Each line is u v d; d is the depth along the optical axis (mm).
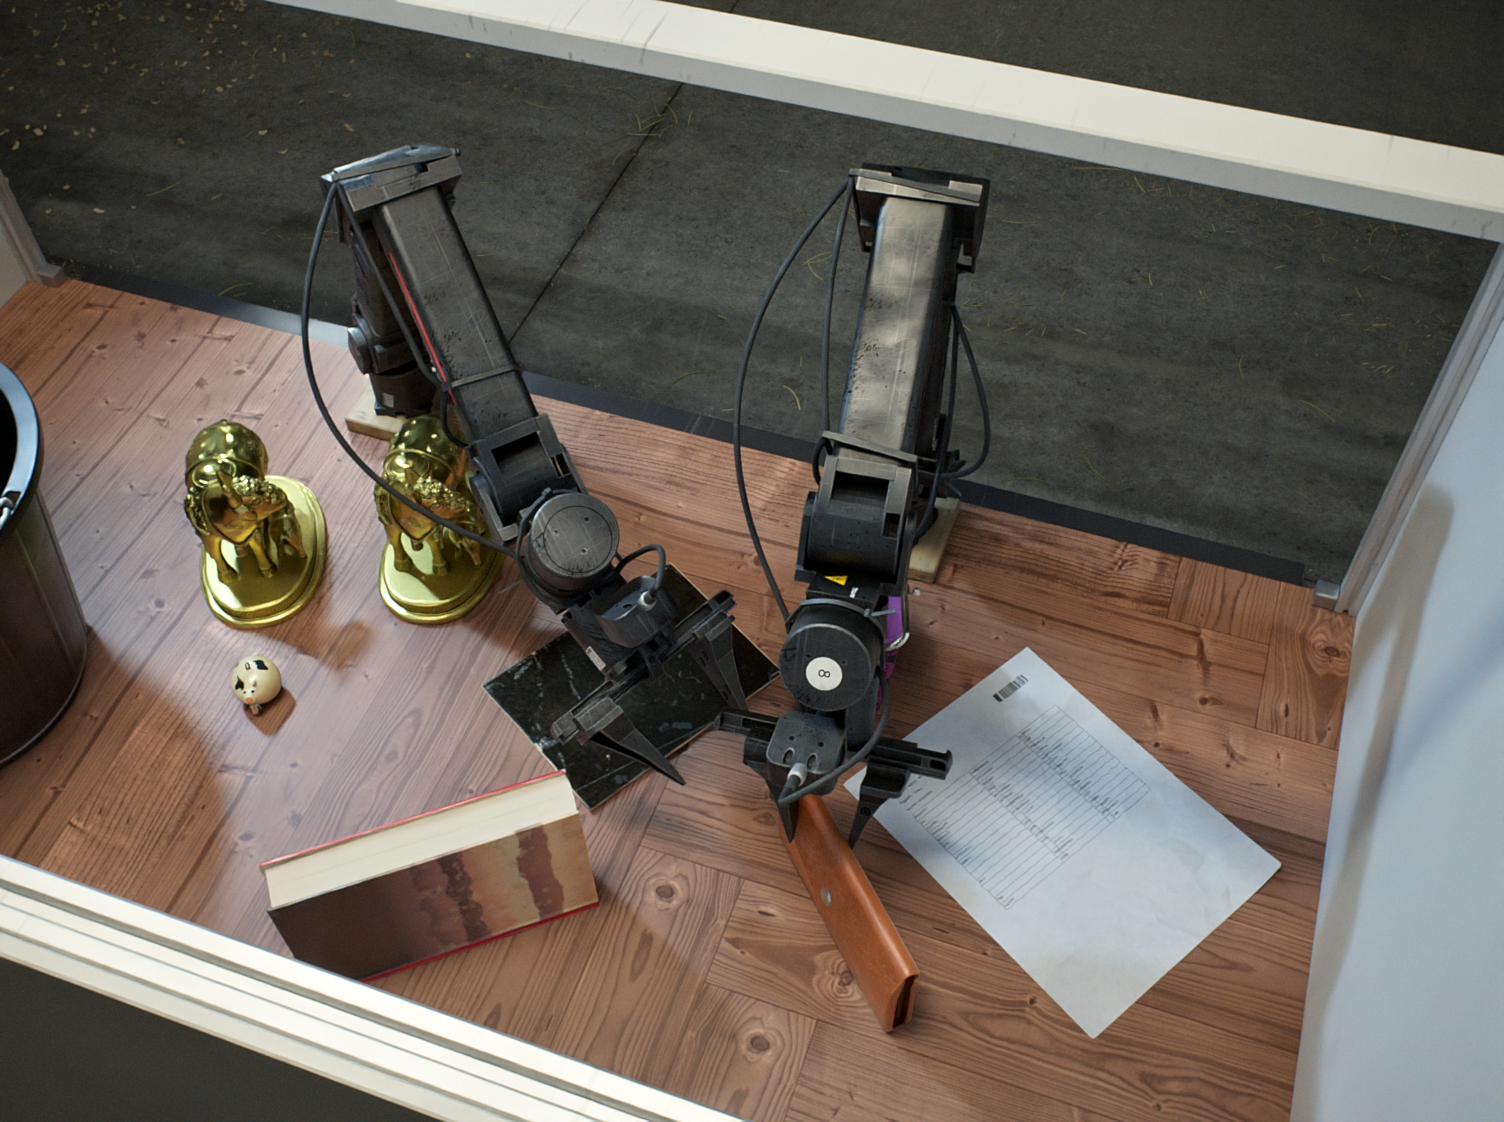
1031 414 2498
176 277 2747
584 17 676
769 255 2757
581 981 1157
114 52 3189
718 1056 1119
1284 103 3017
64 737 1302
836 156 2935
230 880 1215
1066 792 1252
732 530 1433
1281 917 1180
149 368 1584
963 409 2507
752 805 1250
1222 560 1405
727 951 1170
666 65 666
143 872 1221
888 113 645
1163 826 1230
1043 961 1160
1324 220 2792
